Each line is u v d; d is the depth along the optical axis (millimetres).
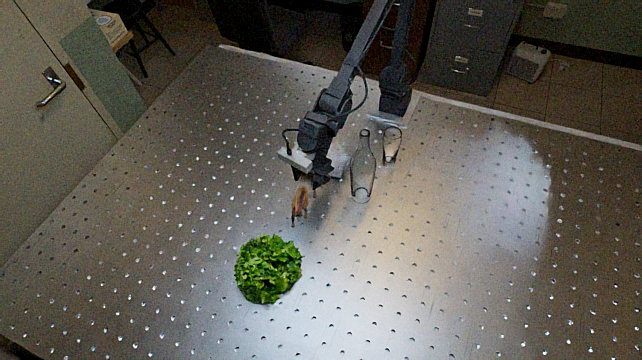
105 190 1319
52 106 1471
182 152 1394
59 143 1543
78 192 1321
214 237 1192
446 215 1188
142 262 1159
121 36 1757
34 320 1079
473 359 958
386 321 1022
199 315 1060
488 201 1207
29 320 1080
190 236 1199
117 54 3044
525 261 1091
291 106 1496
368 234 1167
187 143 1417
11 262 1185
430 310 1031
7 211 1430
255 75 1608
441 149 1333
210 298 1085
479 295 1045
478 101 2673
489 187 1235
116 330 1050
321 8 3384
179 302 1083
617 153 1280
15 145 1387
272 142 1396
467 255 1111
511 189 1226
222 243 1179
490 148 1323
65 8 1451
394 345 987
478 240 1148
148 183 1325
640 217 1146
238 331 1029
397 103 1375
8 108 1328
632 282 1041
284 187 1282
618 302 1014
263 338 1027
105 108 1695
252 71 1624
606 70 2771
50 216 1272
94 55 1620
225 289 1097
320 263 1136
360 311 1040
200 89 1580
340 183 1278
